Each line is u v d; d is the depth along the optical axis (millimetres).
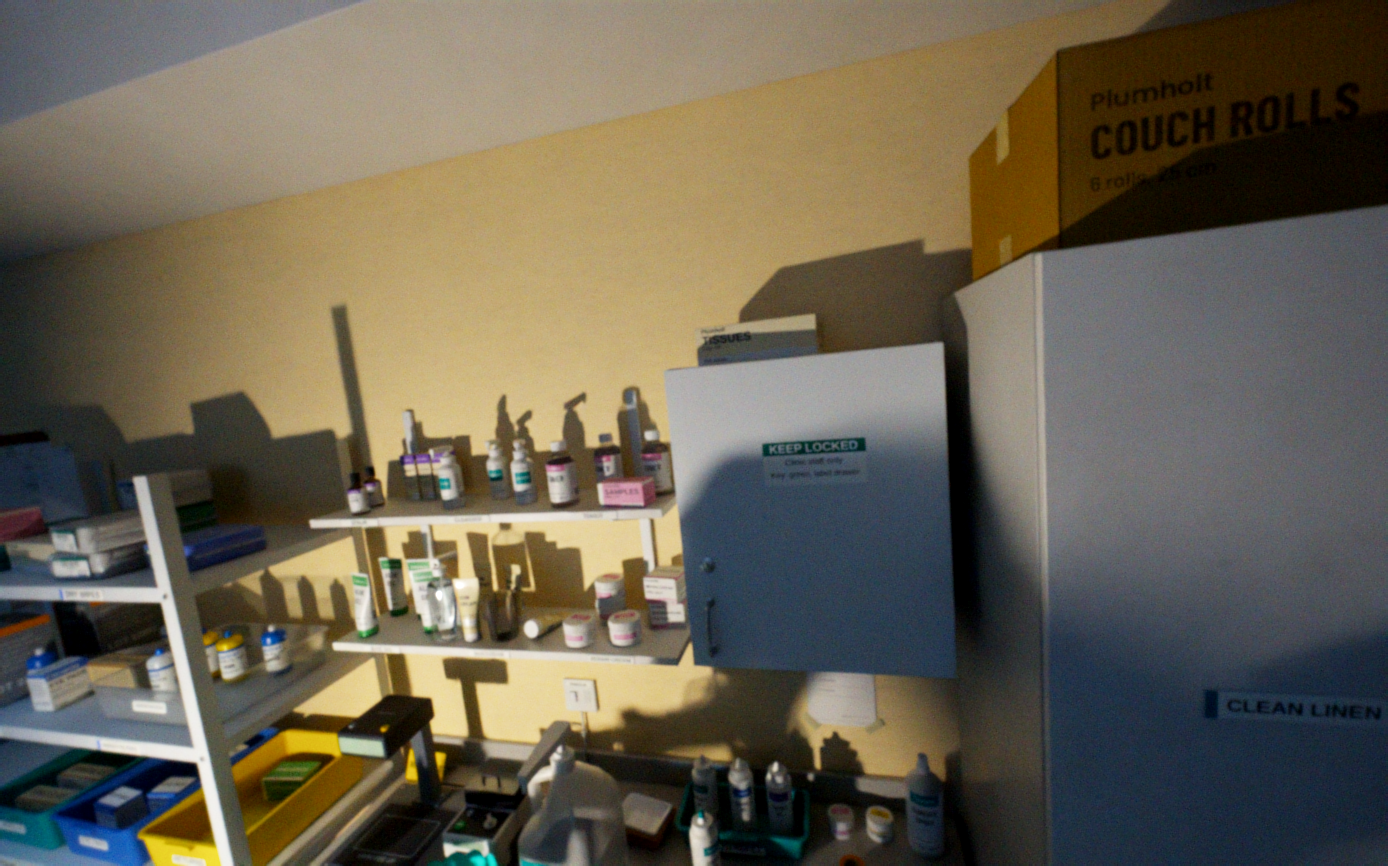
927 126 1055
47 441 1837
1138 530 576
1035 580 635
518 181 1282
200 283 1571
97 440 1776
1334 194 576
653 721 1399
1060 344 569
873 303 1125
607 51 948
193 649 1103
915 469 903
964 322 900
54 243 1627
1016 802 776
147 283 1623
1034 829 700
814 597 978
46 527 1500
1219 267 527
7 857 1378
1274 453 537
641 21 877
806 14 902
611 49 944
